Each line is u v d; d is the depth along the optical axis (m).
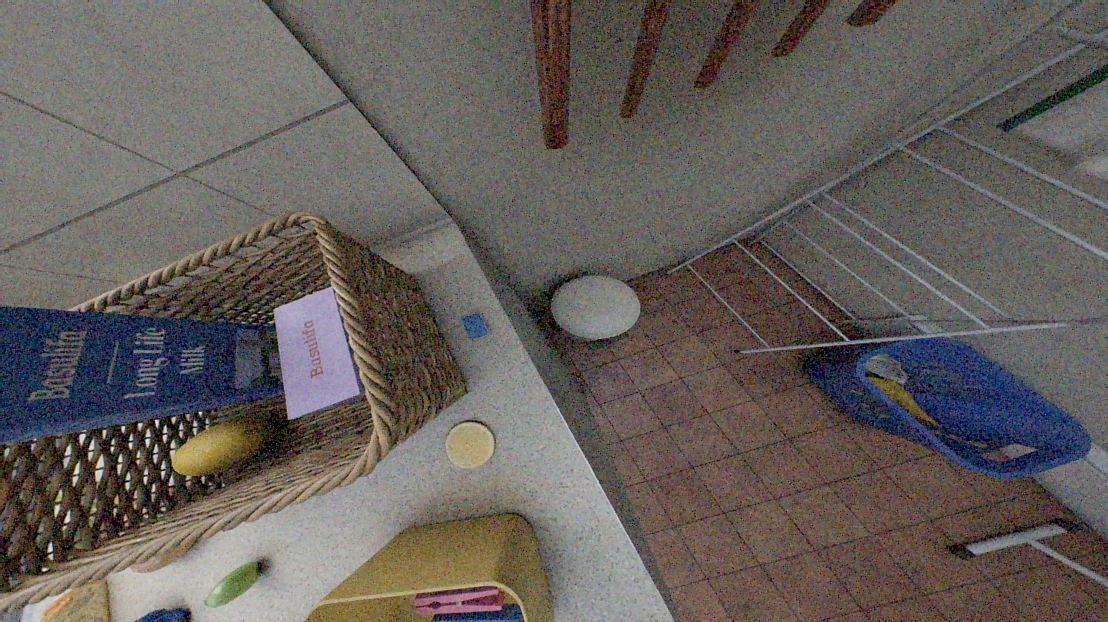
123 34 0.109
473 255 0.282
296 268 0.216
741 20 0.148
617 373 1.024
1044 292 0.556
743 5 0.142
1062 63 0.424
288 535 0.218
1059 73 0.430
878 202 0.708
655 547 0.825
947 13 0.257
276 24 0.120
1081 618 0.632
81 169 0.147
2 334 0.118
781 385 0.908
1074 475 0.652
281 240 0.187
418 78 0.164
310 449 0.233
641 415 0.958
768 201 0.683
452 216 0.309
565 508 0.188
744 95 0.274
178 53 0.119
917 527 0.733
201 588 0.217
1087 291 0.513
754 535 0.791
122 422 0.160
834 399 0.855
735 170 0.440
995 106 0.493
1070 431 0.586
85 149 0.140
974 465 0.602
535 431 0.209
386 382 0.120
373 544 0.204
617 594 0.167
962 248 0.622
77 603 0.218
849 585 0.721
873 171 0.684
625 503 0.273
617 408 0.981
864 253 0.798
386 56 0.148
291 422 0.248
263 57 0.129
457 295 0.268
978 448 0.651
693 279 1.093
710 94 0.257
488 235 0.379
